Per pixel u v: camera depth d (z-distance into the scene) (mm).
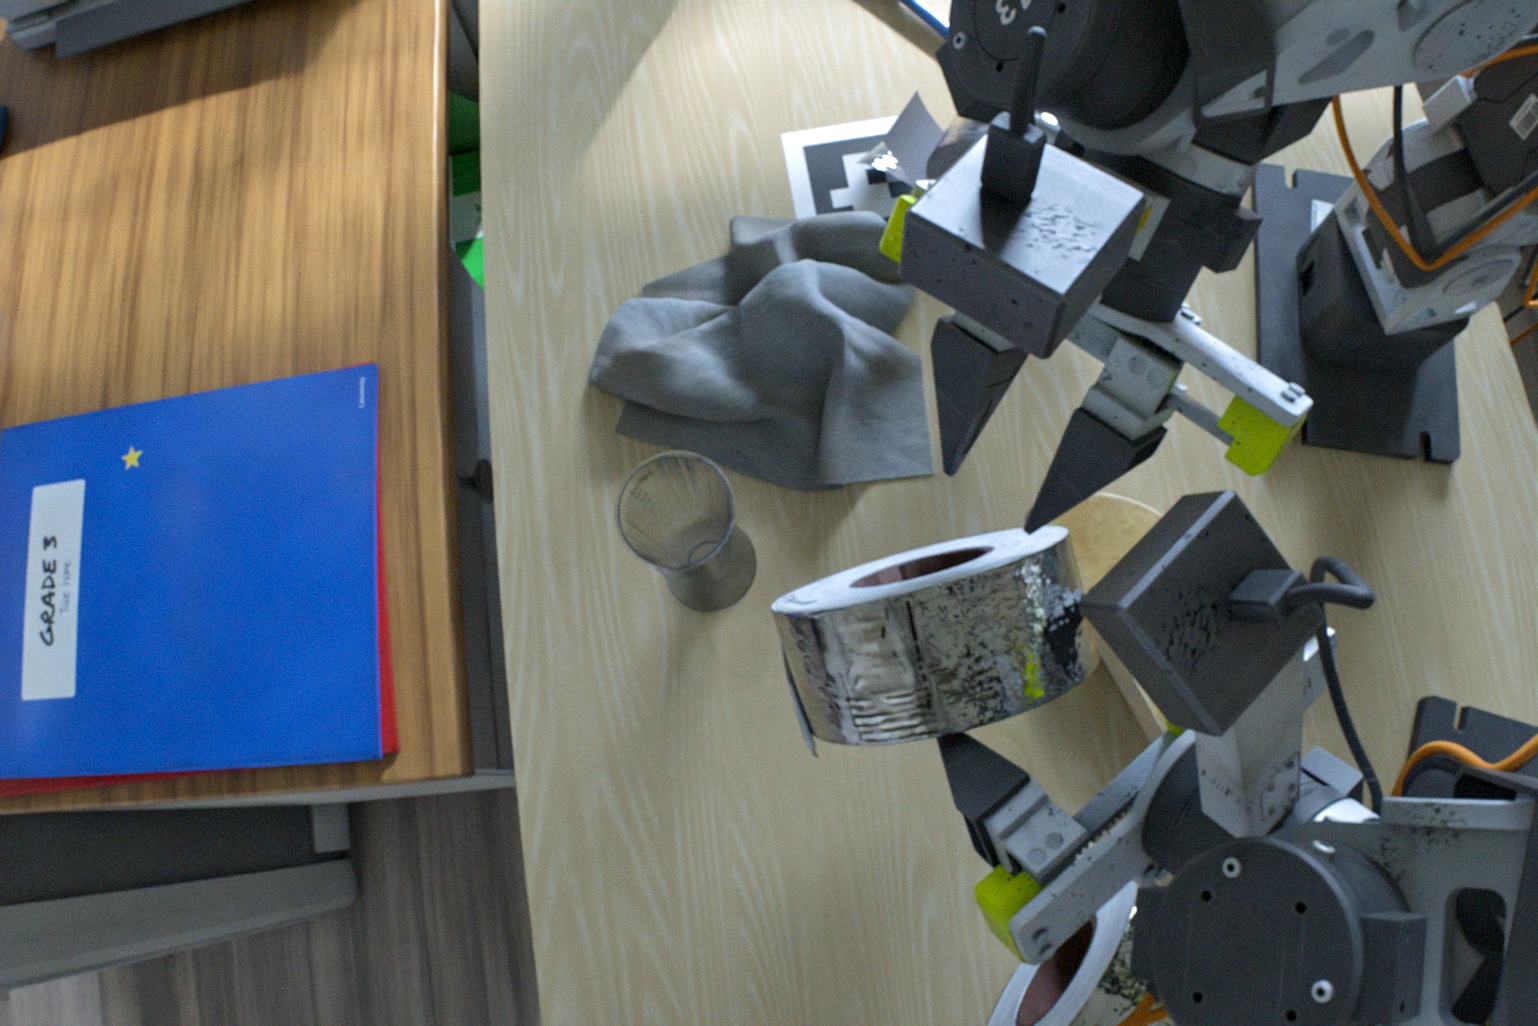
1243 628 229
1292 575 213
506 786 1212
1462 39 239
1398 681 526
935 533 563
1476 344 568
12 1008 1274
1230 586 229
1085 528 528
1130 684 516
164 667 585
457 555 621
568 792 542
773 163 622
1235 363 333
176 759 571
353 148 672
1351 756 519
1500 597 532
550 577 570
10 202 689
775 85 636
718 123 632
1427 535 544
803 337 561
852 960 513
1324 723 525
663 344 571
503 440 591
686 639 558
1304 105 292
